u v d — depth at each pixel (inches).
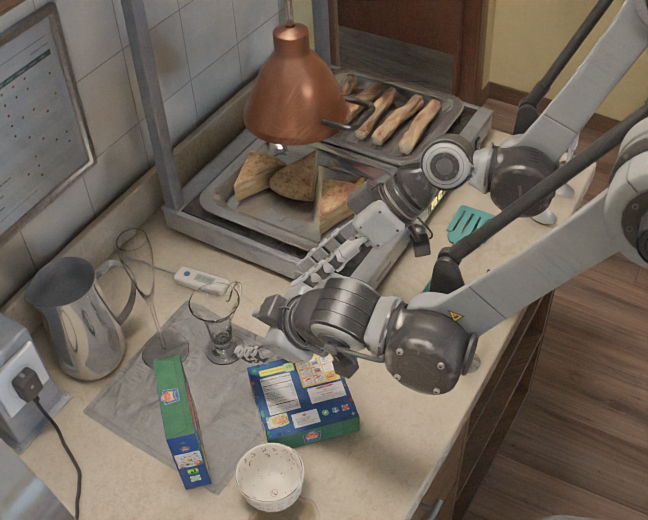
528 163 37.49
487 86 123.98
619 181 21.78
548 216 53.40
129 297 47.00
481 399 57.24
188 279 50.87
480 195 56.71
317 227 51.52
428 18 112.20
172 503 40.12
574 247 26.51
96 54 47.36
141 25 43.63
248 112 47.85
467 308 30.91
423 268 51.74
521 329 61.79
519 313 48.72
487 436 65.66
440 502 44.73
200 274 51.11
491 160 38.69
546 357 88.82
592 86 35.25
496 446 75.59
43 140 45.64
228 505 40.00
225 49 59.43
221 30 58.09
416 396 44.57
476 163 38.85
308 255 44.99
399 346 31.00
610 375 86.43
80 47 45.90
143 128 54.12
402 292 50.31
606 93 35.26
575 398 84.52
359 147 56.22
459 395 44.47
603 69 34.46
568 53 36.48
